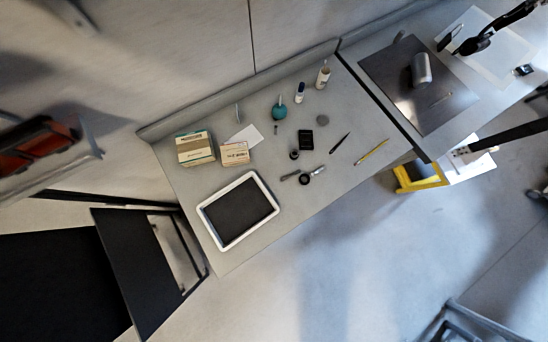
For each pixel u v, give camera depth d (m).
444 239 1.418
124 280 0.662
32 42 0.271
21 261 0.475
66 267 0.553
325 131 0.610
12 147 0.292
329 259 1.340
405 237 1.408
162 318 0.720
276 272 1.300
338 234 1.389
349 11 0.580
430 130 0.627
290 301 1.257
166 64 0.406
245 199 0.534
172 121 0.536
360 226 1.413
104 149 0.515
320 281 1.299
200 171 0.554
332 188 0.560
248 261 1.310
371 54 0.707
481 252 1.406
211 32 0.401
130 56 0.355
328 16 0.549
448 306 1.278
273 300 1.254
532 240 1.450
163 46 0.372
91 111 0.404
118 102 0.421
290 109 0.625
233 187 0.540
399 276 1.333
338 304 1.267
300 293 1.273
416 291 1.312
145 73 0.398
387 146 0.607
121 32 0.317
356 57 0.699
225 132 0.591
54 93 0.339
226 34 0.423
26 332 0.418
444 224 1.449
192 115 0.561
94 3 0.271
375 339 1.224
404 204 1.476
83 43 0.302
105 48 0.324
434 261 1.372
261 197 0.538
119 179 0.671
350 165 0.583
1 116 0.315
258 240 0.510
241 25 0.424
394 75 0.681
